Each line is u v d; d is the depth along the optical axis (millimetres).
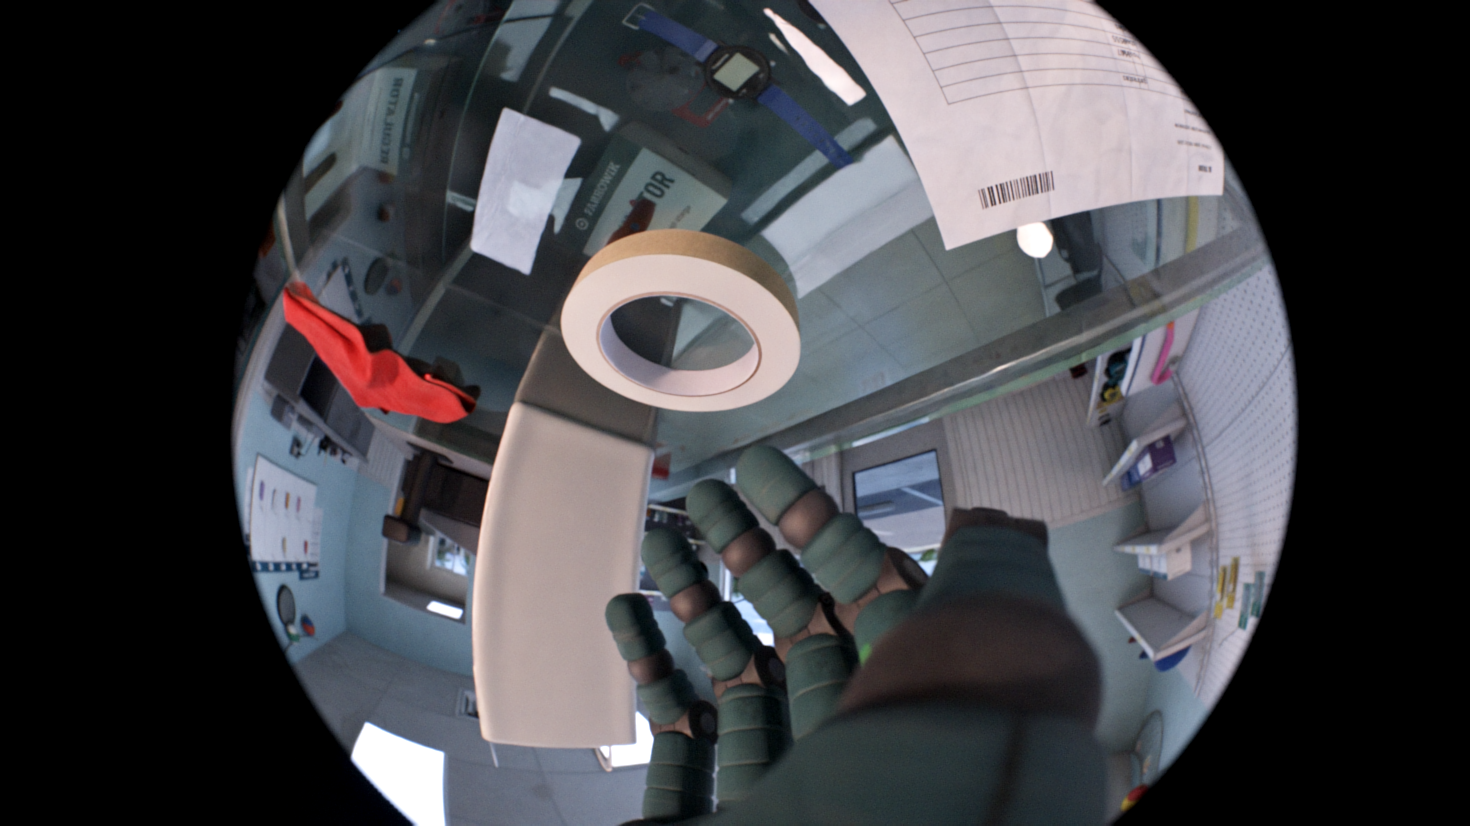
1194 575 285
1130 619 590
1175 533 372
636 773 1130
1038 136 53
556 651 182
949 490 1967
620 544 256
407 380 177
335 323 94
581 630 204
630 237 107
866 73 53
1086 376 1345
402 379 175
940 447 2116
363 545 1188
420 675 1016
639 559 264
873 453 2533
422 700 747
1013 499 1556
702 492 80
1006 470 1645
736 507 79
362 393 190
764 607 67
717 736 56
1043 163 61
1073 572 1117
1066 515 1267
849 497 2566
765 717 50
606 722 177
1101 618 863
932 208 93
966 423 1946
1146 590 682
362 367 134
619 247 106
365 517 1295
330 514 812
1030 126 51
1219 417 220
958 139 66
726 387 181
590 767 1047
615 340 161
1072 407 1393
